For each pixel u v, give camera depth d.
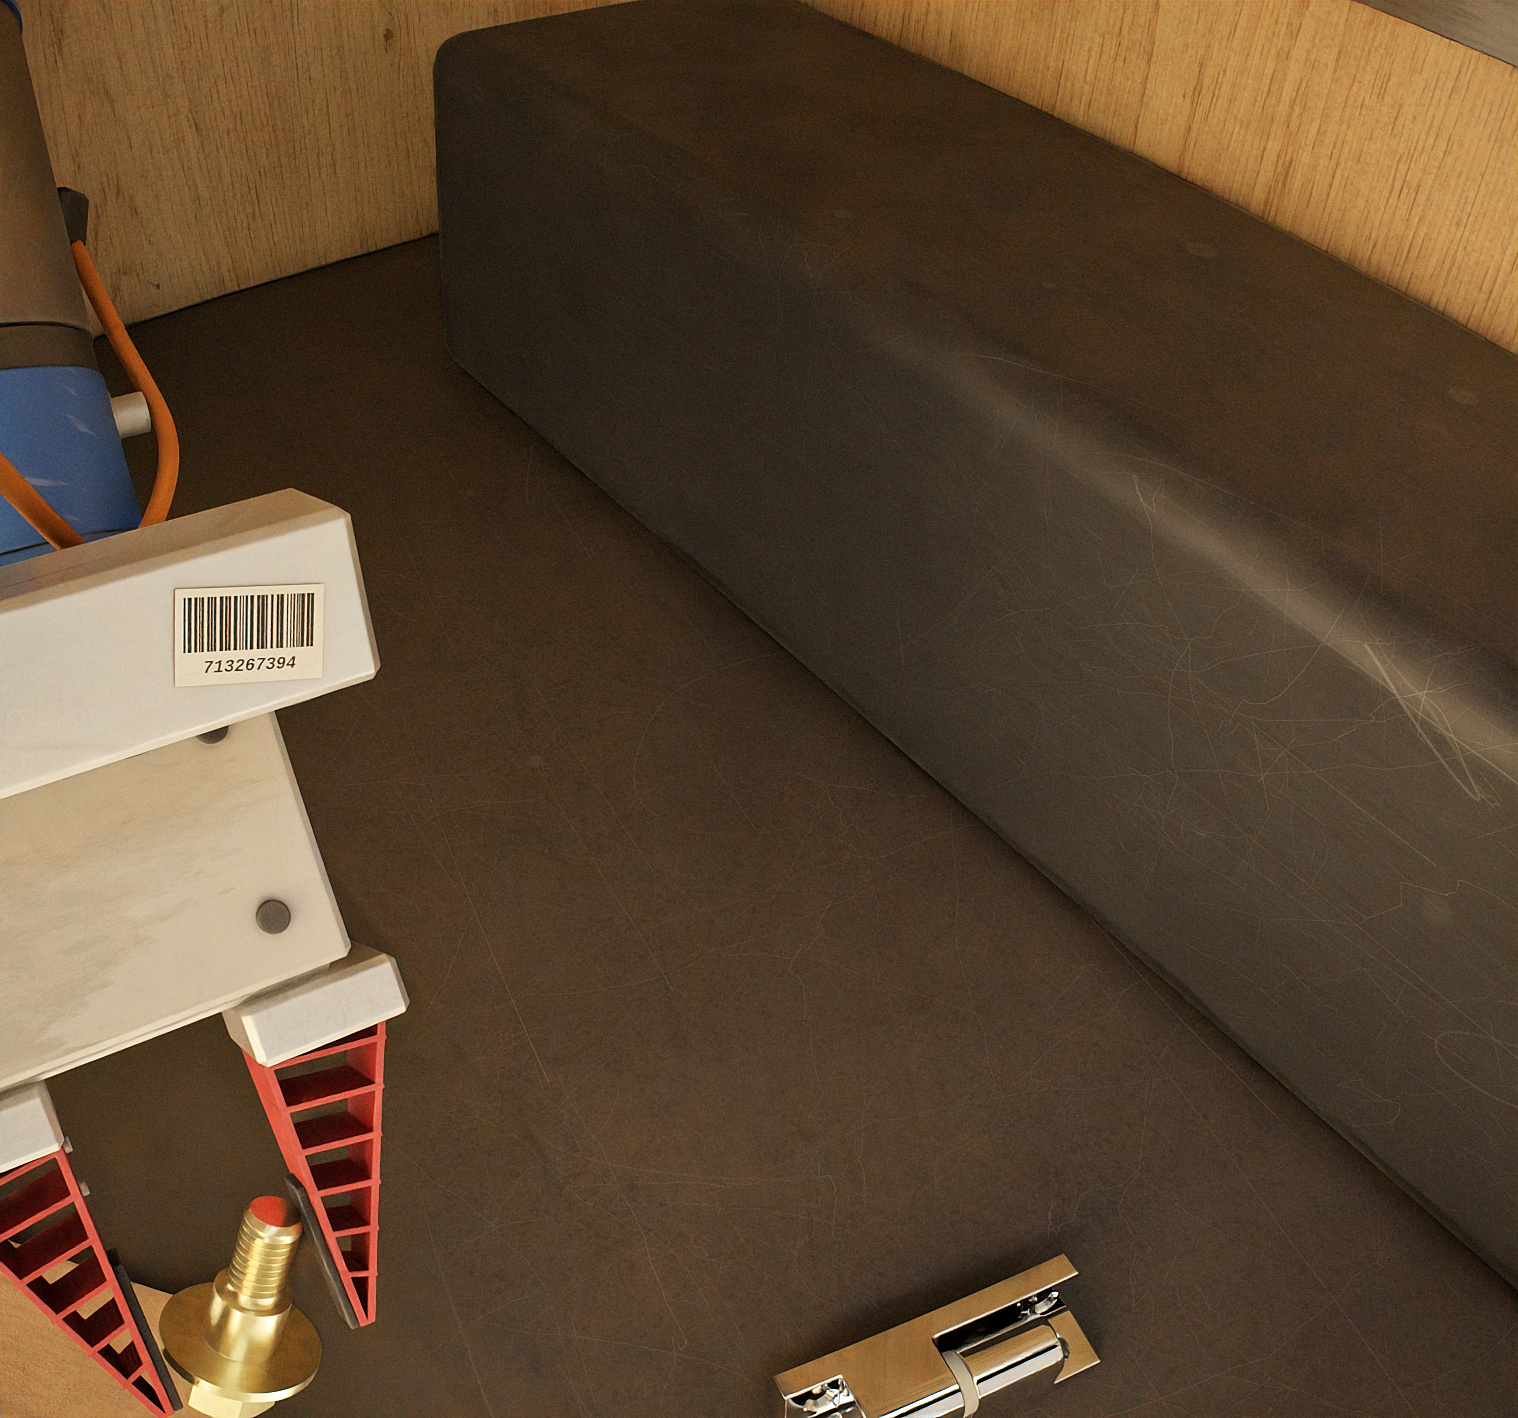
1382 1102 0.454
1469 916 0.400
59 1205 0.237
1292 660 0.423
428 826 0.573
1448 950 0.411
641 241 0.616
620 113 0.625
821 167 0.593
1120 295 0.526
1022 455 0.484
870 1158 0.476
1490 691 0.378
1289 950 0.466
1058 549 0.487
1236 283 0.545
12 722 0.173
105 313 0.272
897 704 0.596
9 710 0.173
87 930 0.228
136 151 0.789
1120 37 0.635
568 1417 0.401
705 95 0.648
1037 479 0.482
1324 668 0.414
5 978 0.221
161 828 0.236
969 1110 0.493
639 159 0.603
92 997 0.227
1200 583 0.441
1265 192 0.608
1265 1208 0.467
